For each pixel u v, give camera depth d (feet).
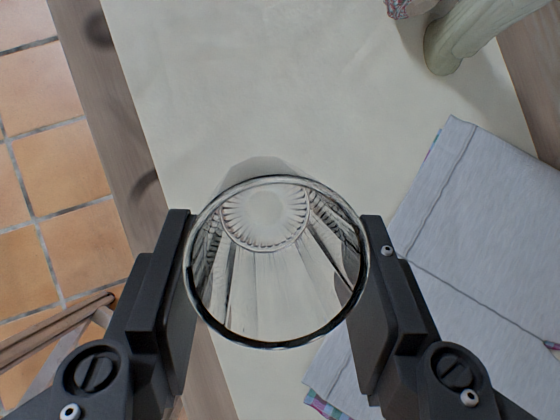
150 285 0.243
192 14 0.900
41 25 3.574
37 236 3.523
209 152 0.895
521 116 0.960
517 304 0.926
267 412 0.892
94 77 0.883
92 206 3.568
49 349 3.505
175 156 0.889
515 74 0.965
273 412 0.893
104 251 3.565
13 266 3.499
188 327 0.298
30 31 3.565
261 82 0.909
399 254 0.906
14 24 3.555
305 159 0.913
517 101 0.961
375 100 0.931
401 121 0.935
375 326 0.261
